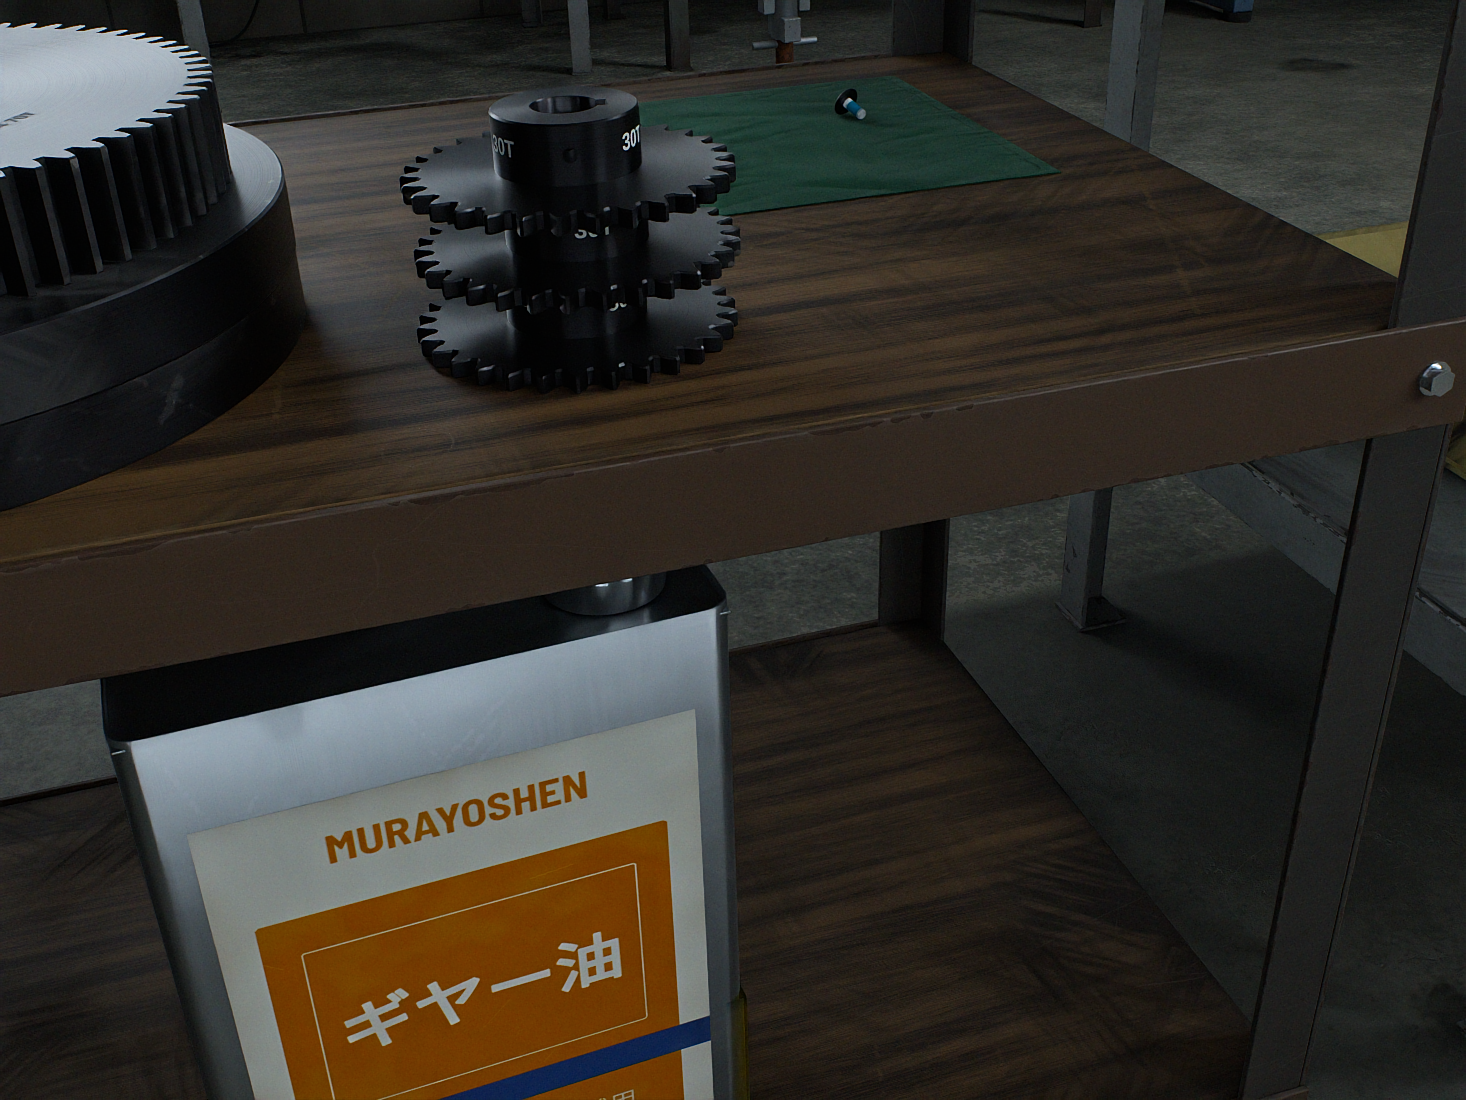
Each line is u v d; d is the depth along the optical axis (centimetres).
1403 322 63.6
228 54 351.1
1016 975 95.3
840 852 105.3
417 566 54.5
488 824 65.4
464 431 57.8
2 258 53.0
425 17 372.7
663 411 58.8
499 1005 70.4
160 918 62.5
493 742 63.6
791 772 112.7
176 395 57.1
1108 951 96.8
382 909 65.5
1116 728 129.7
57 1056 91.9
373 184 84.3
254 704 60.2
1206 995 93.5
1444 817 119.1
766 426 57.5
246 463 56.1
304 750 60.6
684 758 67.6
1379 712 74.6
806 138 89.3
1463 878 113.4
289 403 60.4
